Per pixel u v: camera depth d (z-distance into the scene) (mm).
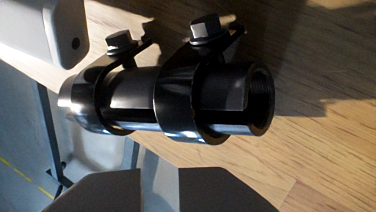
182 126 155
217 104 146
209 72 154
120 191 79
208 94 149
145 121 179
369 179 188
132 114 214
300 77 179
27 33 192
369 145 177
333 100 175
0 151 3258
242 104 139
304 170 209
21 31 194
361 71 160
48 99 2006
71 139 2328
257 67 148
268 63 185
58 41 186
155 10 208
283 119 198
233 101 141
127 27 229
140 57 237
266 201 74
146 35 223
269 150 216
